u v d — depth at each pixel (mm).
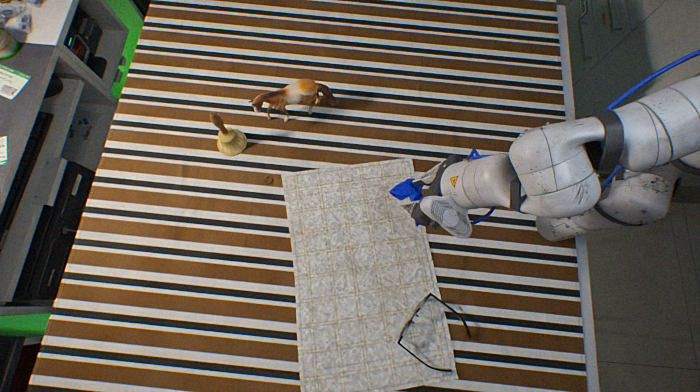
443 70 1073
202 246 912
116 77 1189
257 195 953
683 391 1634
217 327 858
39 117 961
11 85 891
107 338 847
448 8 1139
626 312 1727
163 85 1042
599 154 397
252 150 989
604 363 1661
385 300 879
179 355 839
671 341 1694
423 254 913
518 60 1088
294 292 884
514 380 837
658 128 331
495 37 1111
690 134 325
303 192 954
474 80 1065
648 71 1371
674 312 1731
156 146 987
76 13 1070
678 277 1779
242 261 903
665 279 1775
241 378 828
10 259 874
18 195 908
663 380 1645
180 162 975
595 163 394
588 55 1741
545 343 861
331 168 974
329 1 1138
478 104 1043
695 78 335
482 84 1062
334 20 1118
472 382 834
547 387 834
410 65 1076
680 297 1752
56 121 981
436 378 832
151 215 933
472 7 1142
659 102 337
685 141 329
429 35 1108
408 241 922
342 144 999
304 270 896
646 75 1379
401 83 1058
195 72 1056
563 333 868
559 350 857
